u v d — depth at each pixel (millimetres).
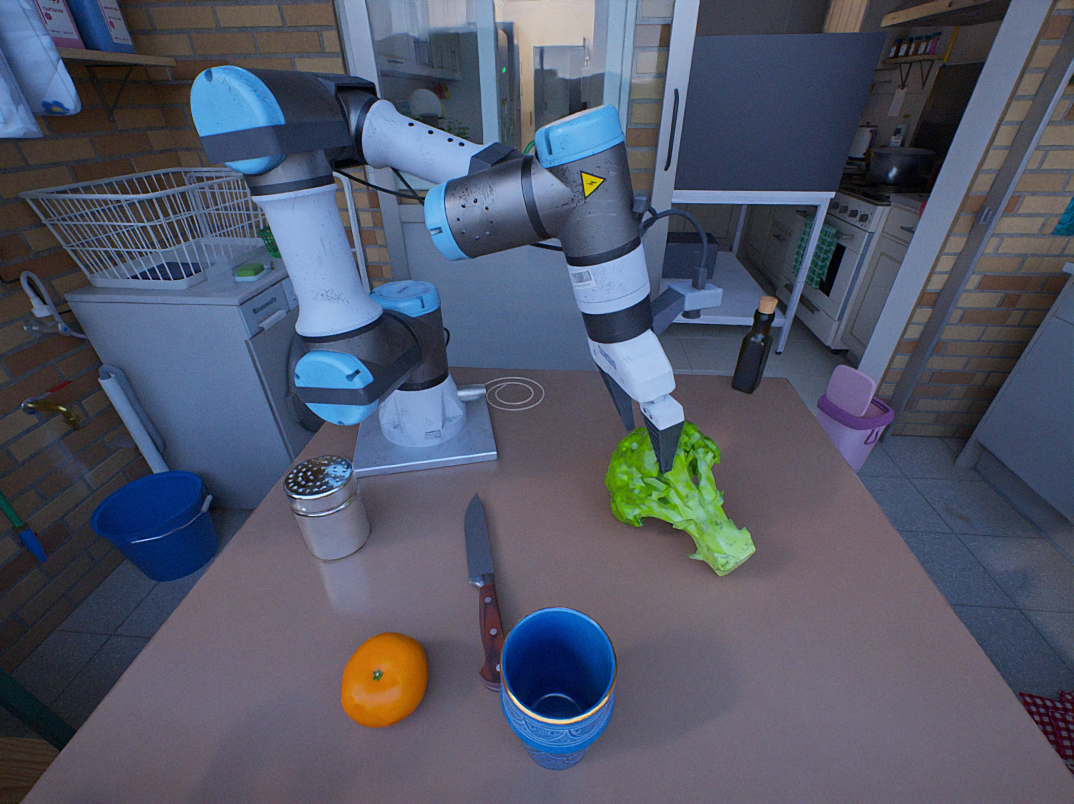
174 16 1534
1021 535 1674
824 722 383
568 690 393
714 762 360
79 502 1462
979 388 2008
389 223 1779
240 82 357
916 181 2590
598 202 338
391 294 592
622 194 342
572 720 291
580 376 862
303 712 392
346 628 455
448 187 374
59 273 1379
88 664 1317
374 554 528
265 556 527
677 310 418
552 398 800
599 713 303
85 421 1470
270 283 1451
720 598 478
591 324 405
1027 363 1689
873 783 349
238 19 1523
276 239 444
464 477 635
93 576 1512
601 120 314
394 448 666
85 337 1434
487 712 391
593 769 357
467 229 373
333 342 475
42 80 387
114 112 1518
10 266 1256
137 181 1607
